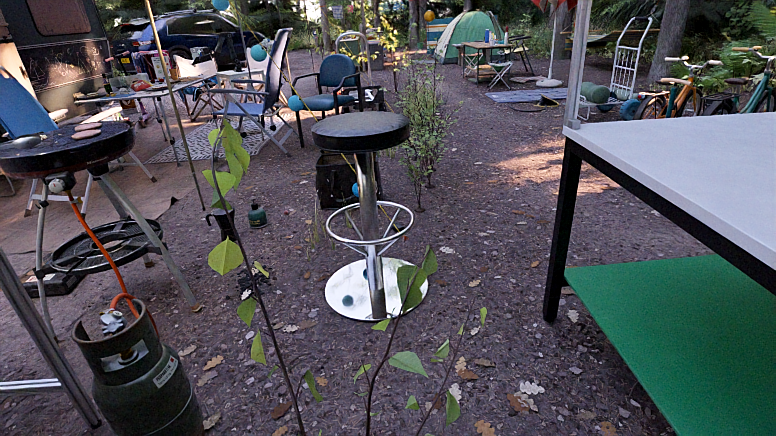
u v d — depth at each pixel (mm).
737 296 1368
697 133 1175
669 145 1093
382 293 1874
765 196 788
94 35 5216
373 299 1839
